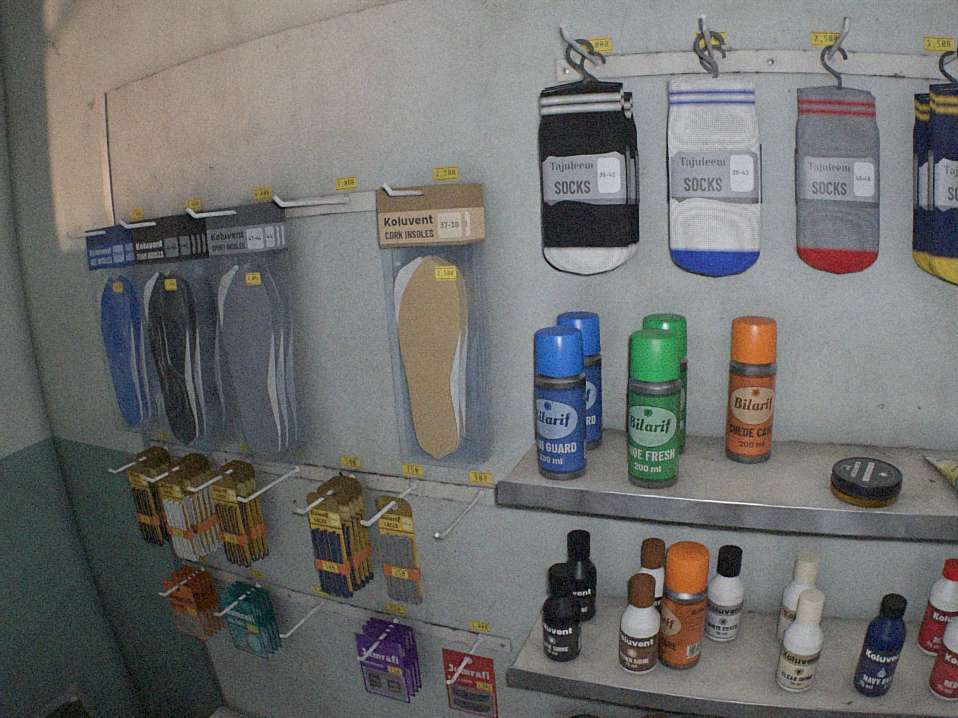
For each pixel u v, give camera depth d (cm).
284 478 98.8
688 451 72.6
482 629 97.7
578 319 71.2
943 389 64.3
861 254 59.8
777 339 70.5
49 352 126.4
